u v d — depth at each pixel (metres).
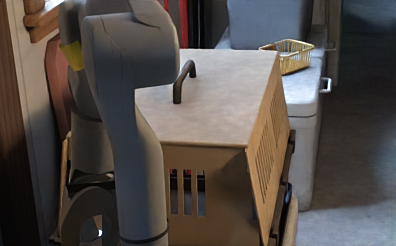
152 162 0.643
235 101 1.375
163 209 0.671
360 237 2.413
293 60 2.766
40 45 1.866
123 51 0.587
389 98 3.548
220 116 1.310
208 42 3.620
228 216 1.240
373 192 2.691
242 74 1.515
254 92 1.415
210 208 1.243
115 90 0.600
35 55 1.839
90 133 0.871
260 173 1.298
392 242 2.379
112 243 0.958
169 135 1.241
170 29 0.598
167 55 0.597
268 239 1.287
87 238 0.988
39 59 1.864
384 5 5.192
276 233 1.286
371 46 4.325
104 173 0.912
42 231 1.933
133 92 0.607
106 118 0.623
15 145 1.661
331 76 3.559
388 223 2.488
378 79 3.800
